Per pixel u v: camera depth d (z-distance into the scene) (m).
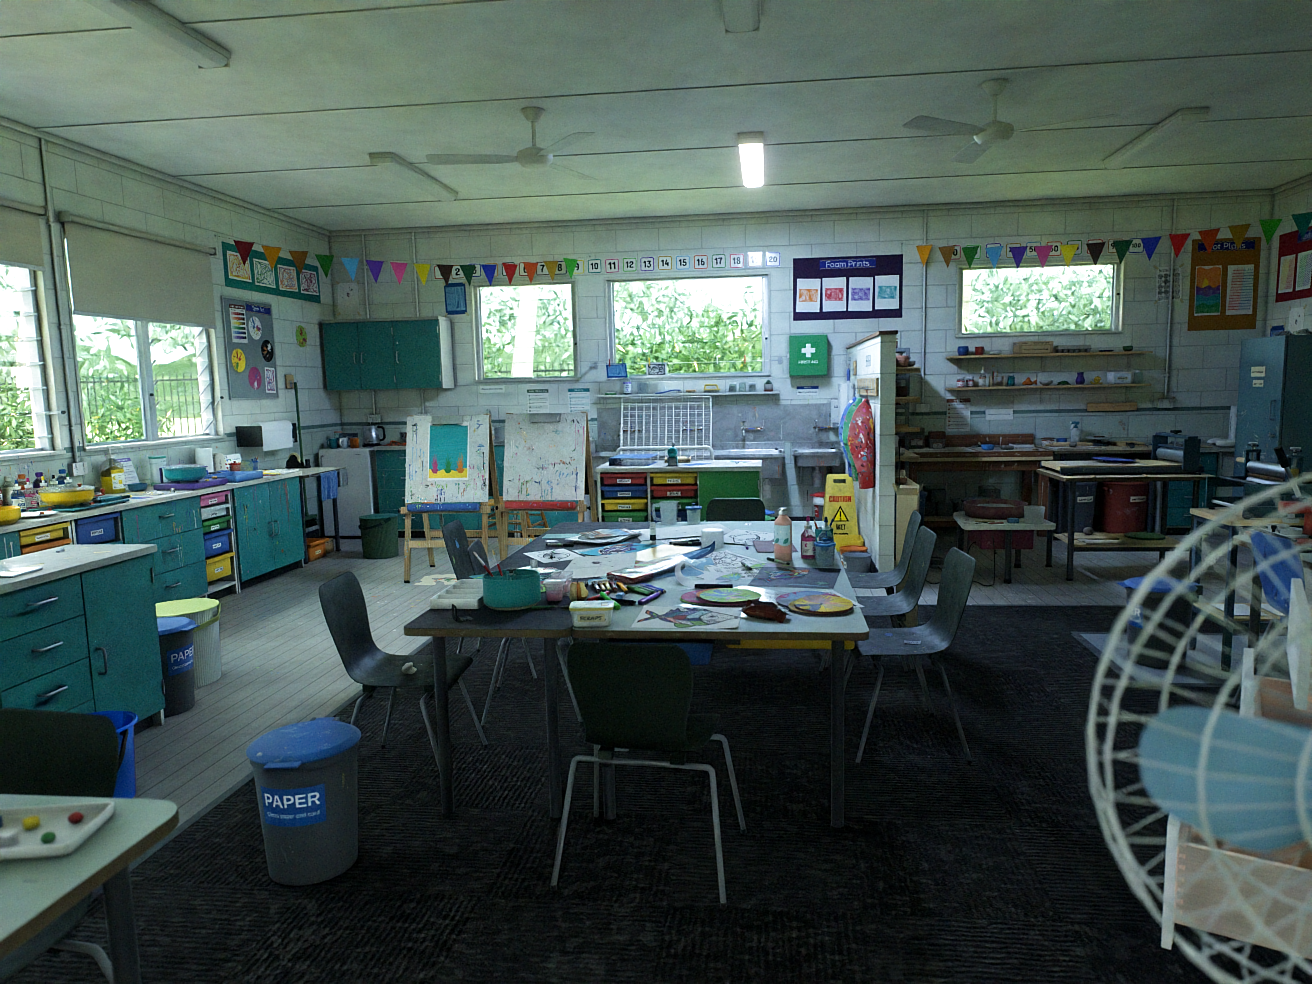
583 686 2.310
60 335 5.318
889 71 4.493
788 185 6.990
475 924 2.268
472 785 3.066
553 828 2.754
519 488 6.402
